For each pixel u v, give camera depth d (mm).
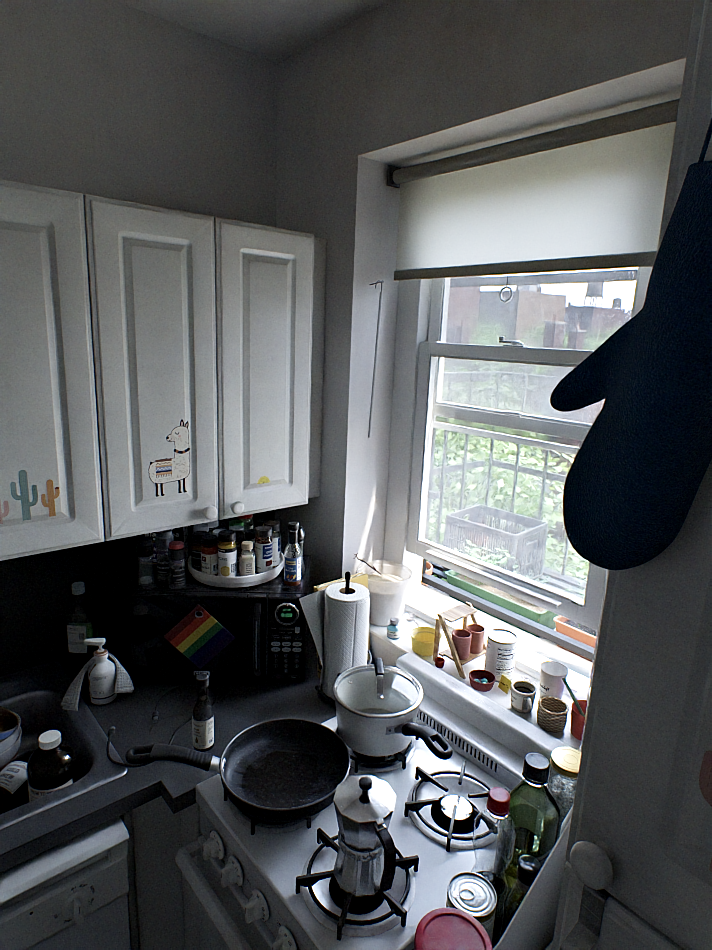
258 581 1592
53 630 1660
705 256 356
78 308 1244
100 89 1472
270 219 1844
